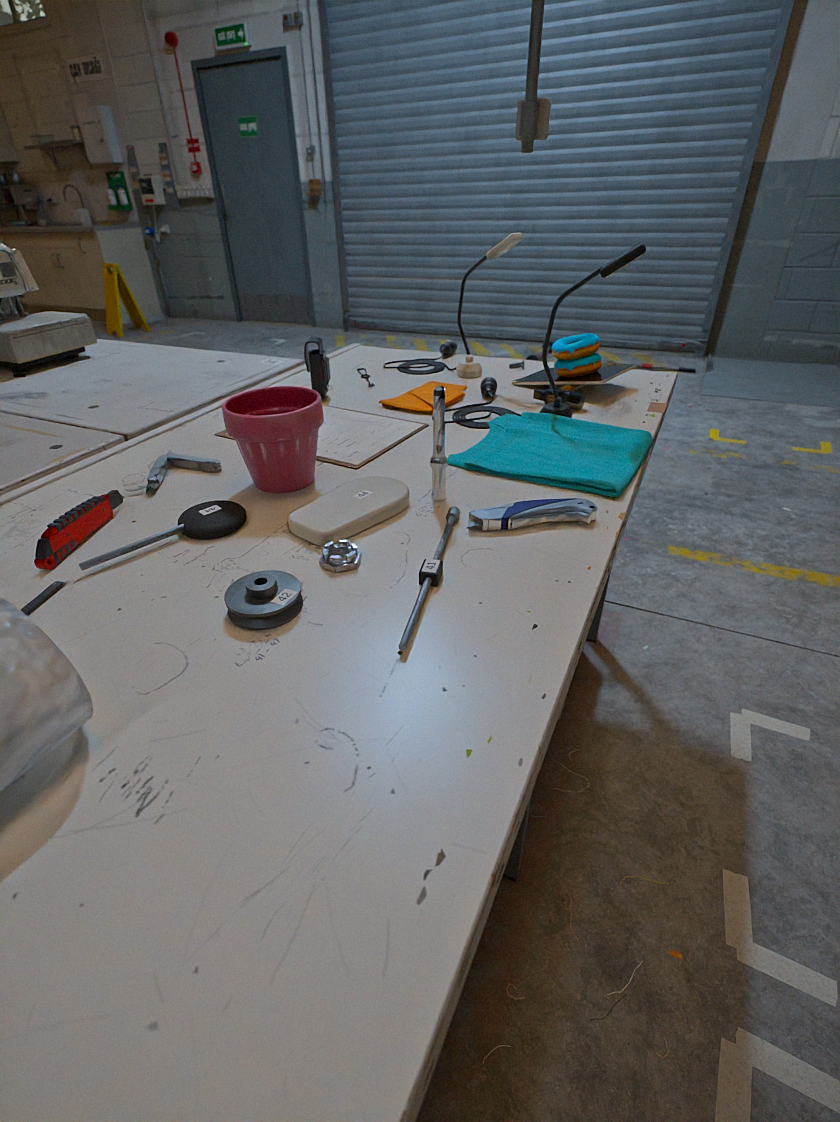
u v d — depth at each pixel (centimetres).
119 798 42.7
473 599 61.7
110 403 120.5
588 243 426.0
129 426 108.1
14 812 42.0
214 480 89.4
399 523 76.1
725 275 404.7
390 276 505.3
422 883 36.8
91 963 33.6
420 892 36.3
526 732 46.6
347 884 36.9
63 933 35.0
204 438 104.8
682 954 101.4
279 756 45.4
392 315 521.7
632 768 133.6
